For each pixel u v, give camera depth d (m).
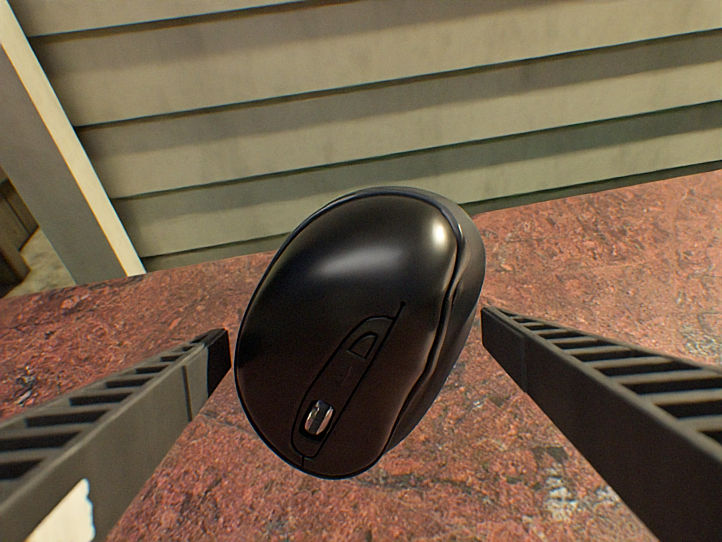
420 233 0.129
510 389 0.336
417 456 0.303
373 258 0.125
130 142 0.683
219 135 0.695
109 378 0.107
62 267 2.084
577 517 0.264
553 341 0.109
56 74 0.617
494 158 0.786
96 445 0.077
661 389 0.082
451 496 0.281
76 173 0.619
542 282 0.424
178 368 0.113
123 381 0.106
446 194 0.808
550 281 0.424
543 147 0.789
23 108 0.556
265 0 0.597
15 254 2.007
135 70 0.627
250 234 0.795
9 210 2.216
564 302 0.401
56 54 0.606
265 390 0.143
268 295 0.134
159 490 0.303
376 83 0.688
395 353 0.128
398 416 0.154
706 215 0.480
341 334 0.127
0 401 0.378
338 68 0.660
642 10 0.678
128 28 0.602
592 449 0.086
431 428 0.318
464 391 0.339
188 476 0.309
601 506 0.268
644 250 0.445
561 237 0.475
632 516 0.262
